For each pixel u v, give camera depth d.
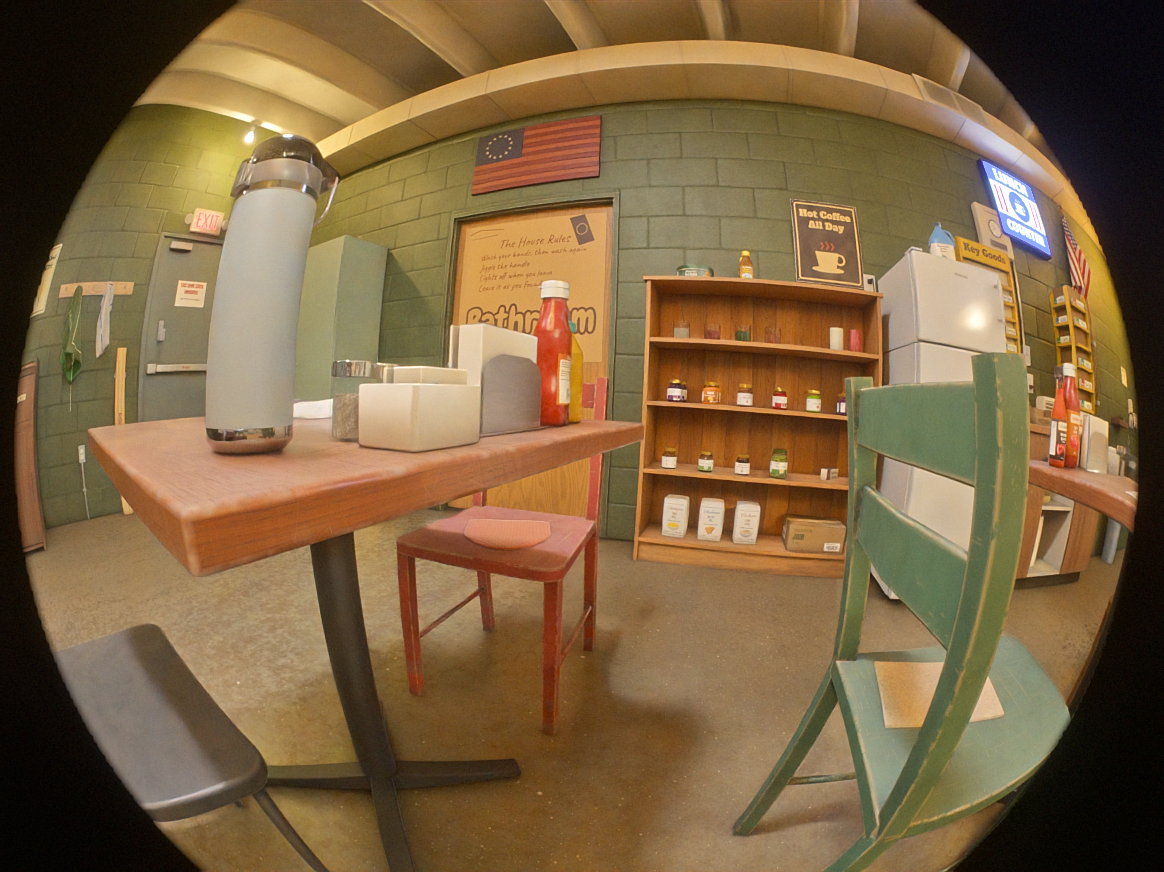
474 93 2.210
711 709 1.066
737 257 2.231
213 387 0.252
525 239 2.697
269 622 1.275
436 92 2.301
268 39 1.197
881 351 1.769
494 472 0.367
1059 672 0.591
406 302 2.955
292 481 0.203
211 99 1.501
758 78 1.775
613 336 2.504
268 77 1.804
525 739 0.946
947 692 0.196
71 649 0.200
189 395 2.548
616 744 0.939
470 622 1.540
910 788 0.193
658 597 1.830
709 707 1.076
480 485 0.349
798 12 1.369
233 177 2.404
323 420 0.624
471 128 2.639
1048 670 0.662
